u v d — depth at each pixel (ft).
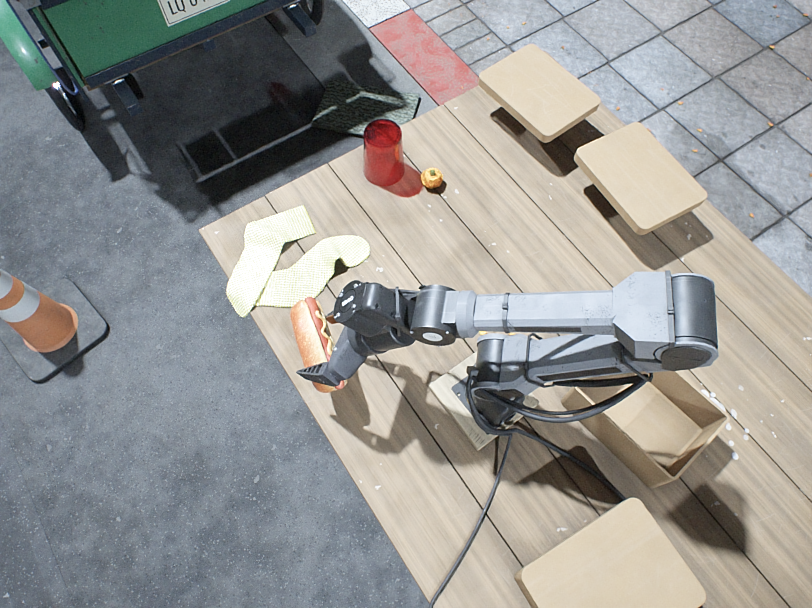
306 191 3.742
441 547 2.848
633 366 2.244
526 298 2.154
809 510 2.929
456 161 3.850
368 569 5.138
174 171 6.969
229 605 5.013
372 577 5.111
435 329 2.223
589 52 7.852
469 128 3.970
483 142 3.919
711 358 1.949
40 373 5.820
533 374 2.514
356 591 5.063
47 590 5.053
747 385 3.205
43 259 6.450
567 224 3.645
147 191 6.844
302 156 7.074
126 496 5.389
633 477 2.994
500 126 3.979
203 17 5.750
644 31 8.033
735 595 2.765
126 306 6.211
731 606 2.745
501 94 3.707
